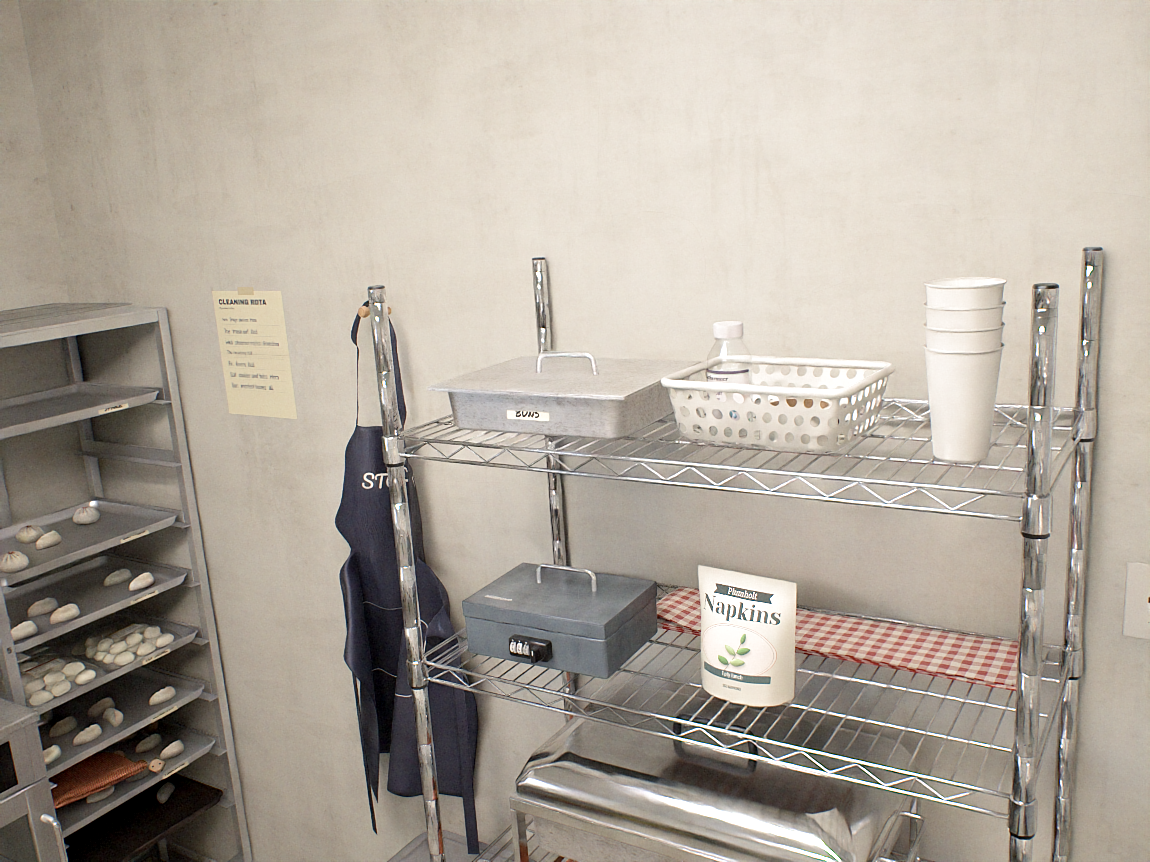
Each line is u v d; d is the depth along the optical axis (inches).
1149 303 55.45
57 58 95.96
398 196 79.46
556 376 61.80
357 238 82.51
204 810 104.54
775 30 62.14
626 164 69.15
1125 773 61.79
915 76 58.77
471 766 88.29
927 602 65.60
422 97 76.22
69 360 103.09
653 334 71.08
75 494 105.48
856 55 60.13
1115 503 58.63
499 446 57.62
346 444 88.44
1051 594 61.59
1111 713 61.41
